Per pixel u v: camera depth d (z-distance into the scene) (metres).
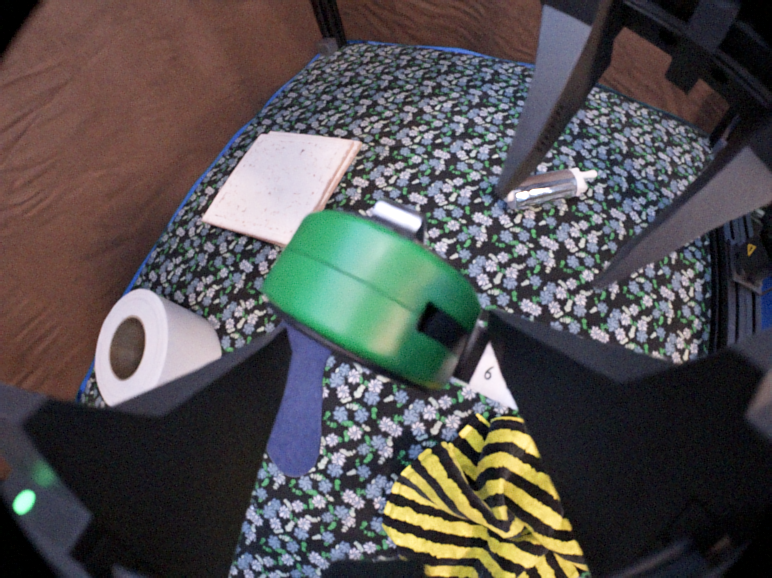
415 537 0.253
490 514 0.218
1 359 0.236
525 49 0.515
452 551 0.239
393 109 0.523
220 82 0.476
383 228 0.069
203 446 0.051
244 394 0.068
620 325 0.319
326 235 0.070
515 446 0.270
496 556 0.216
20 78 0.166
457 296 0.071
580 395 0.051
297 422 0.328
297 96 0.594
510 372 0.080
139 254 0.462
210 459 0.052
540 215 0.394
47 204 0.274
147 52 0.321
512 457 0.270
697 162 0.392
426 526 0.262
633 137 0.431
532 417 0.069
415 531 0.258
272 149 0.491
